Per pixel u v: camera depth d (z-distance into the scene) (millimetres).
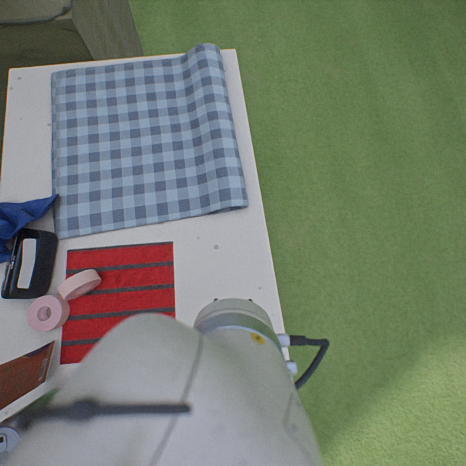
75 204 519
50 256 484
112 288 490
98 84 588
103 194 528
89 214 516
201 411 88
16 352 461
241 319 162
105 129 564
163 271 500
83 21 631
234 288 497
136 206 524
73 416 69
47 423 74
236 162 536
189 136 563
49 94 589
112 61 615
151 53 1611
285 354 471
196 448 81
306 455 92
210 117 547
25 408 368
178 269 503
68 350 463
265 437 88
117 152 552
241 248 516
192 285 496
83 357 461
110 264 501
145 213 522
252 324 160
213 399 92
